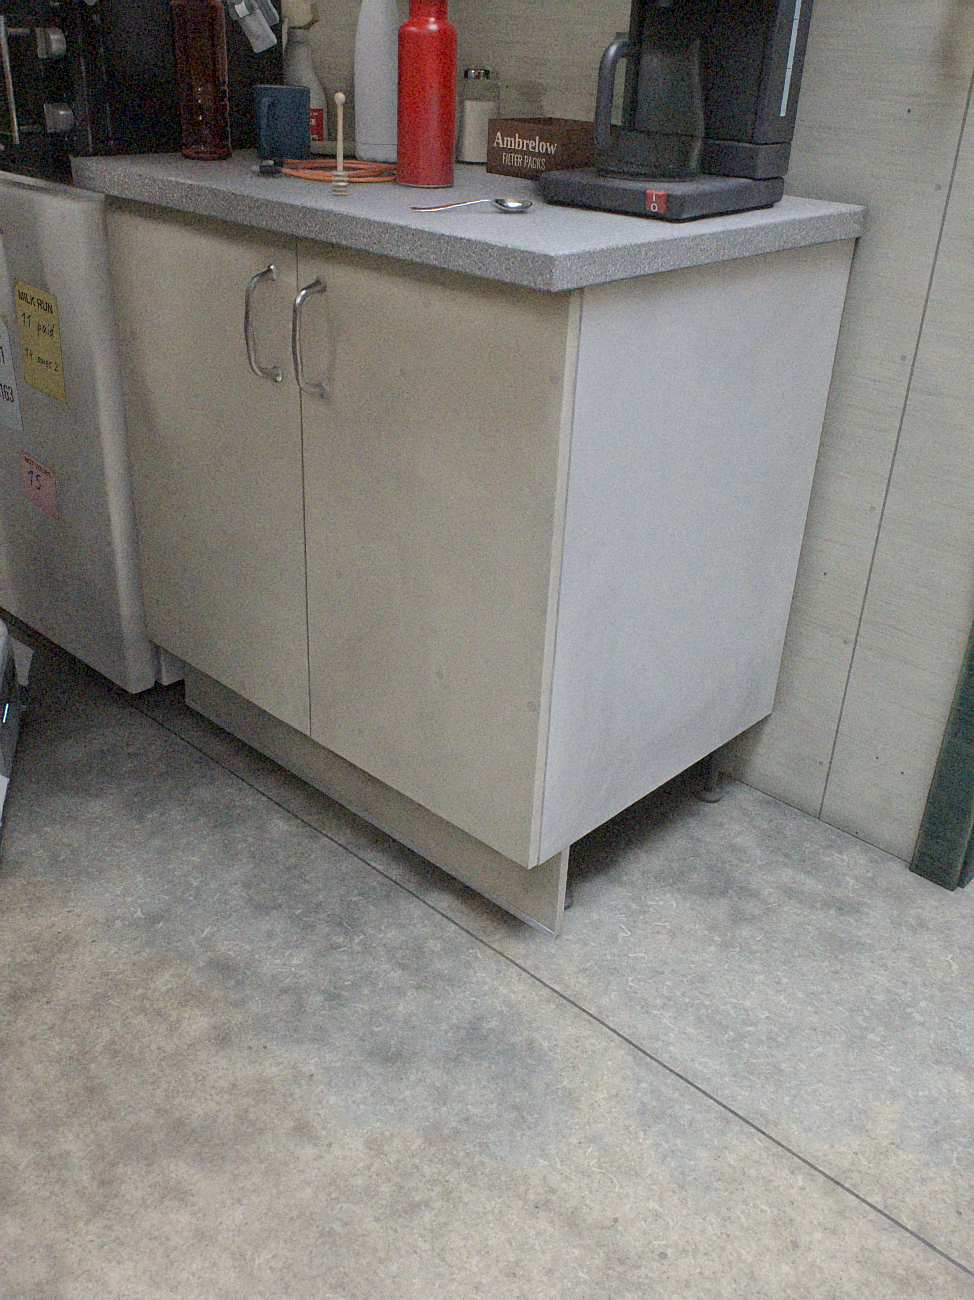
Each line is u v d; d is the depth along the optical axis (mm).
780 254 1443
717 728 1771
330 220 1333
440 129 1486
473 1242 1220
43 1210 1232
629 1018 1504
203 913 1646
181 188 1503
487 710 1472
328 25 2096
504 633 1408
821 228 1473
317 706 1731
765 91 1386
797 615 1810
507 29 1840
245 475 1674
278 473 1619
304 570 1648
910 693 1719
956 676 1662
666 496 1445
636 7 1451
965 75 1415
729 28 1393
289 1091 1381
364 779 1823
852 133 1527
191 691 2113
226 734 2053
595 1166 1307
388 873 1739
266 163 1607
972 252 1472
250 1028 1464
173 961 1561
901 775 1772
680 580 1540
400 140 1503
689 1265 1207
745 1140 1346
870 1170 1317
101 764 1957
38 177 1898
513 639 1400
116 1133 1320
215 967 1554
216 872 1725
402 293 1348
